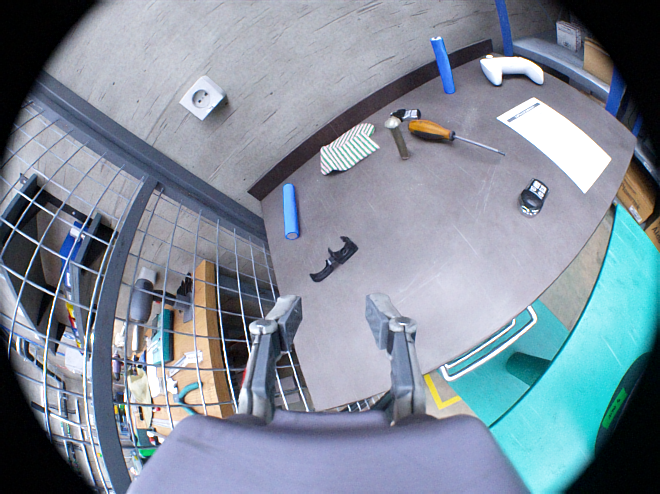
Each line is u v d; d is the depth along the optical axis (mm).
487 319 182
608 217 437
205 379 418
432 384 831
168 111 286
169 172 321
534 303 677
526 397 141
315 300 315
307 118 433
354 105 393
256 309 1097
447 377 224
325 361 267
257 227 532
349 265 307
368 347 245
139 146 260
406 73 350
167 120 299
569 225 144
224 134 388
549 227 164
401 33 294
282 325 81
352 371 242
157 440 381
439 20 258
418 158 311
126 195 364
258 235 529
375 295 108
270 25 232
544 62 180
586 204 128
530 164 197
